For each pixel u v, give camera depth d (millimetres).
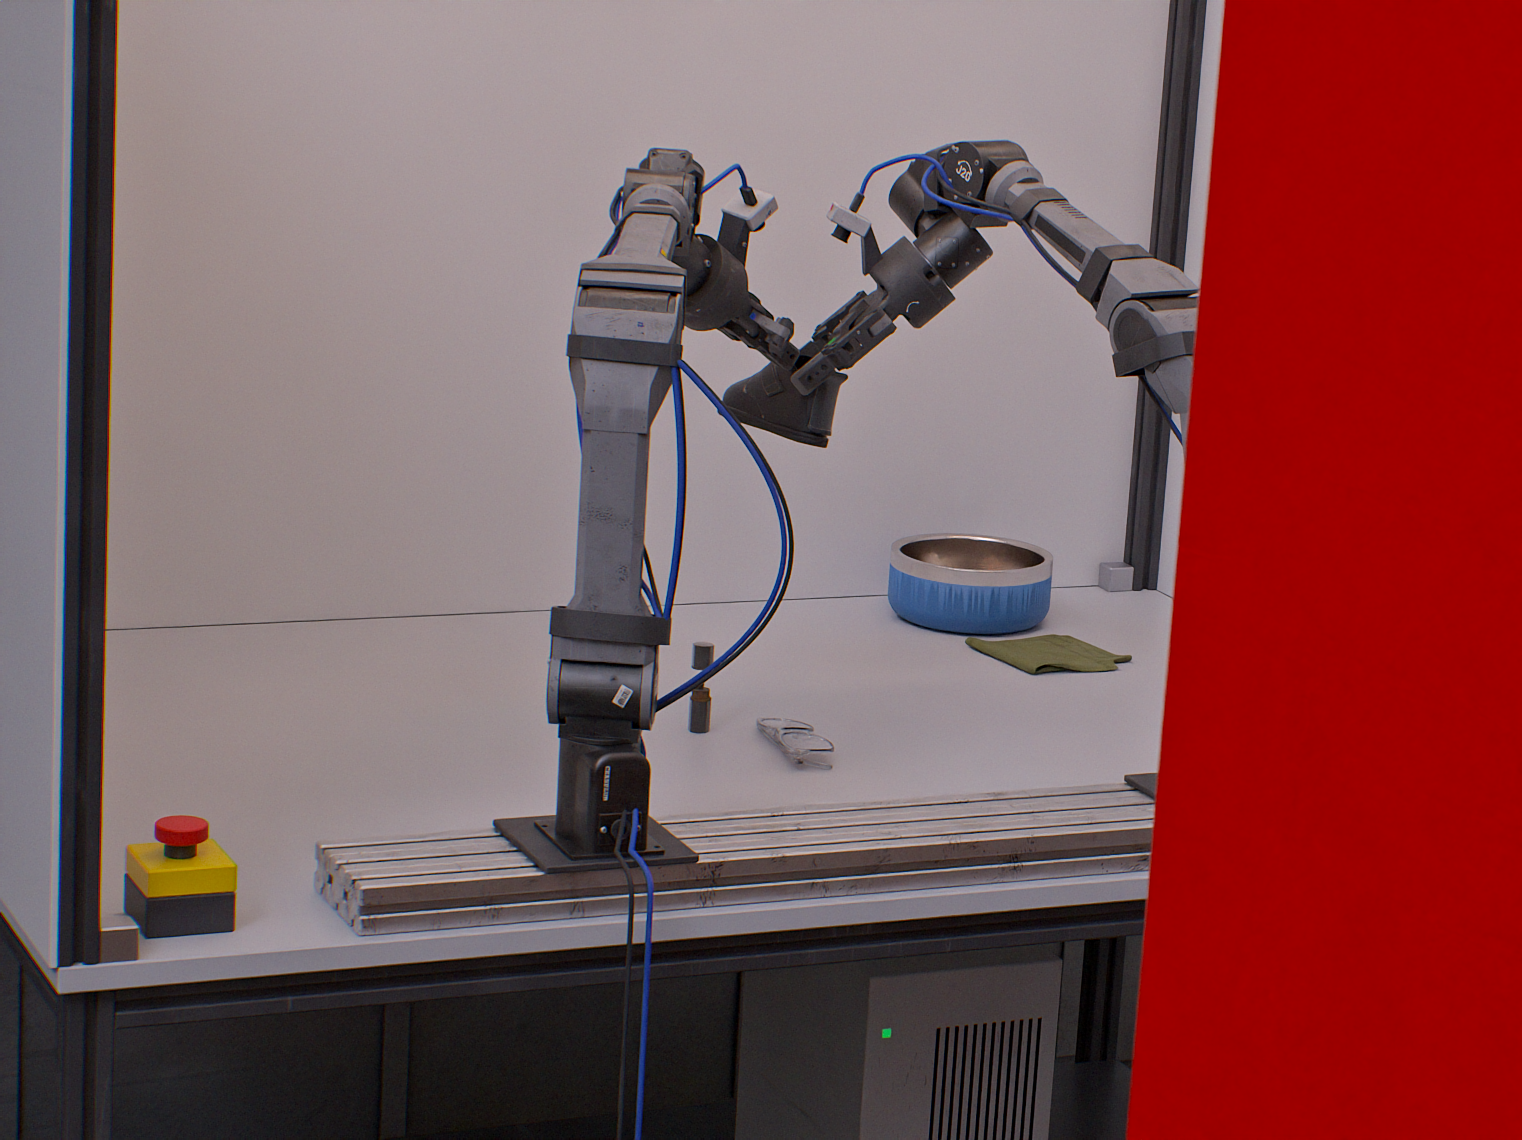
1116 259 3381
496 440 3914
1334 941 1164
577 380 3029
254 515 3817
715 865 3095
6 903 2972
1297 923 1181
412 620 3904
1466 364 1091
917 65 4026
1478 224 1082
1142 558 4262
